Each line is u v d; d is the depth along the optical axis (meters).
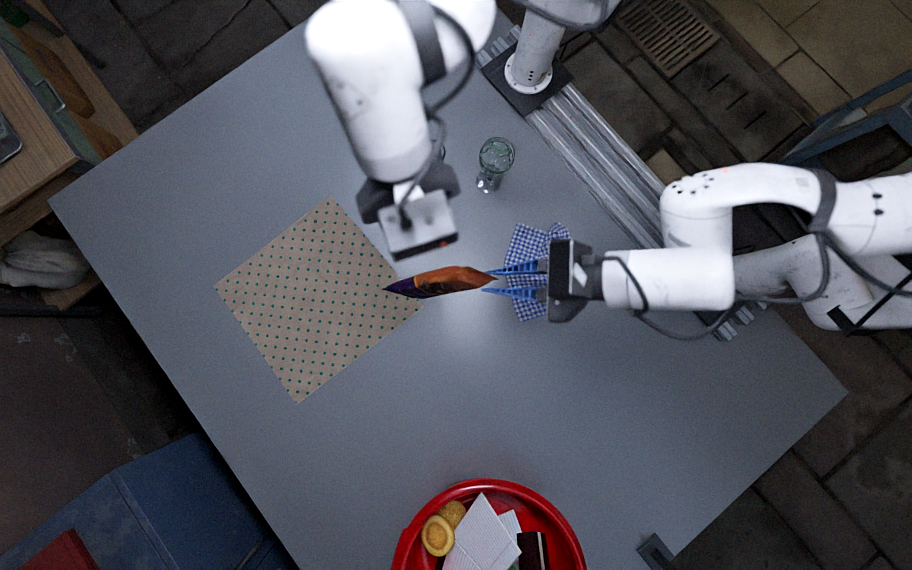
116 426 1.554
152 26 2.022
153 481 0.978
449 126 1.057
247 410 0.954
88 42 2.008
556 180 1.036
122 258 1.005
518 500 0.925
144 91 1.971
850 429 1.752
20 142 1.069
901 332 1.817
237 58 1.999
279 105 1.064
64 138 1.093
